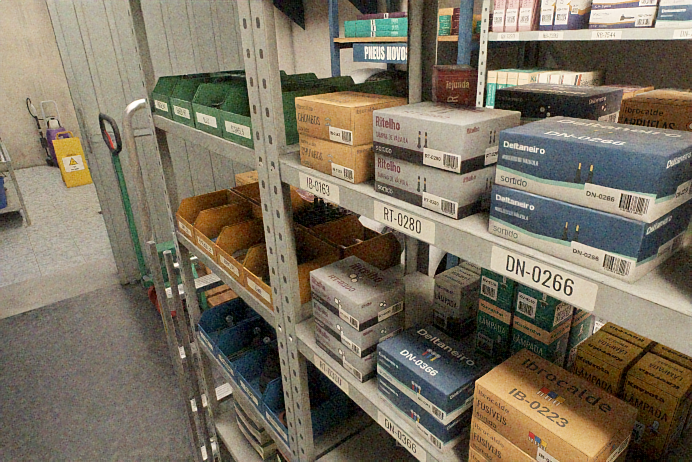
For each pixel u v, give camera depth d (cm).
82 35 269.2
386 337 67.5
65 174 544.7
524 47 204.1
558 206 35.1
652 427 53.1
